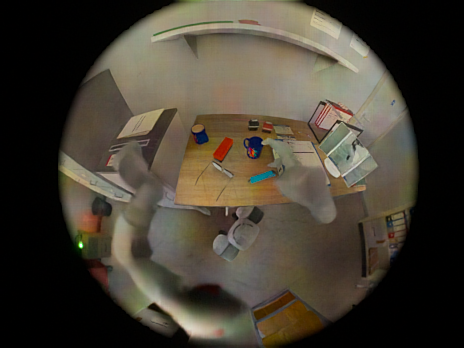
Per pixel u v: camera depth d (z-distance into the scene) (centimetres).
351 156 47.5
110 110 41.3
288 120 84.0
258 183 55.3
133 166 13.7
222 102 74.1
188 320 5.3
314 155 56.8
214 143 66.2
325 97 63.1
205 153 62.3
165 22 18.8
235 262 93.3
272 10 18.6
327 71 44.4
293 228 112.3
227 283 80.9
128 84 43.7
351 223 111.3
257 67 51.2
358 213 118.3
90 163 32.0
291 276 84.3
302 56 40.4
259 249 101.0
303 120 87.4
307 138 75.1
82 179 41.0
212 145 65.3
